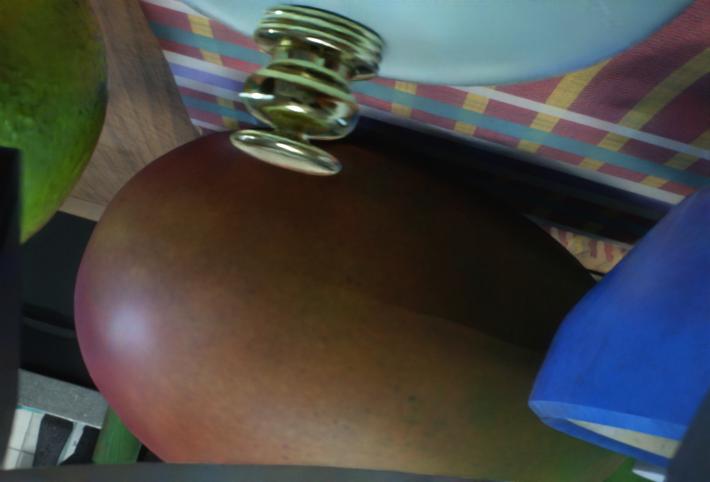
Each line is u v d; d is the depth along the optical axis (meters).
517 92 0.288
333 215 0.325
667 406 0.215
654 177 0.327
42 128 0.224
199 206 0.332
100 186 0.638
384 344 0.317
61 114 0.227
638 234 0.393
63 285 1.952
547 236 0.357
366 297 0.318
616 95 0.272
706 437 0.076
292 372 0.319
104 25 0.342
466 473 0.328
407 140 0.360
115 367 0.342
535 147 0.330
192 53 0.334
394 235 0.325
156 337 0.329
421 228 0.328
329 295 0.318
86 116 0.234
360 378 0.318
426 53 0.114
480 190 0.361
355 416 0.320
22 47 0.220
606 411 0.225
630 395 0.221
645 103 0.272
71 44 0.228
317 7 0.111
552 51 0.112
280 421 0.323
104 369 0.347
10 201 0.064
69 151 0.232
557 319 0.332
